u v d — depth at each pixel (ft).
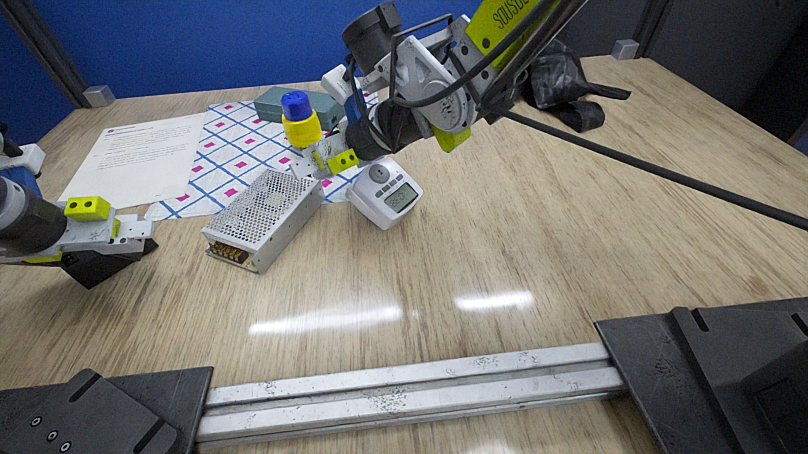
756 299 1.295
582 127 2.086
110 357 1.256
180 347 1.270
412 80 1.003
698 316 1.074
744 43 4.082
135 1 2.663
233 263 1.514
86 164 2.138
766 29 3.989
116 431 0.915
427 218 1.674
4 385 1.203
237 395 1.015
